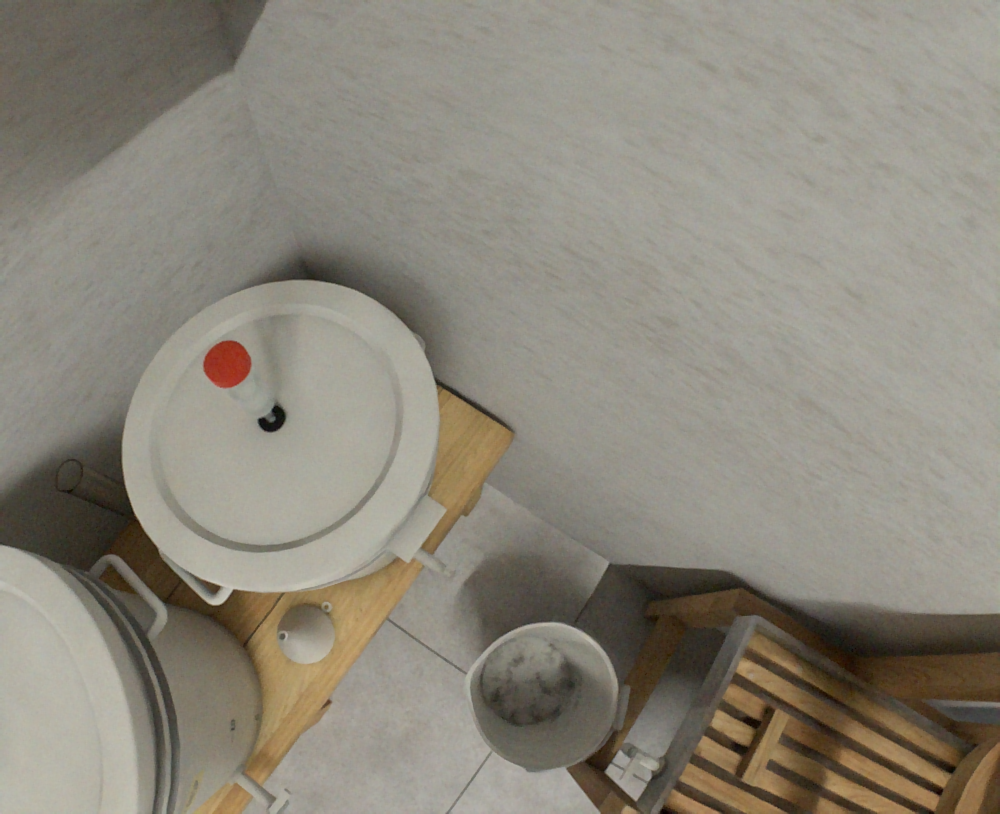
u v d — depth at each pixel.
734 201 0.309
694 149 0.297
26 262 0.400
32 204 0.375
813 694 0.664
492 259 0.528
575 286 0.484
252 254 0.709
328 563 0.400
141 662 0.364
